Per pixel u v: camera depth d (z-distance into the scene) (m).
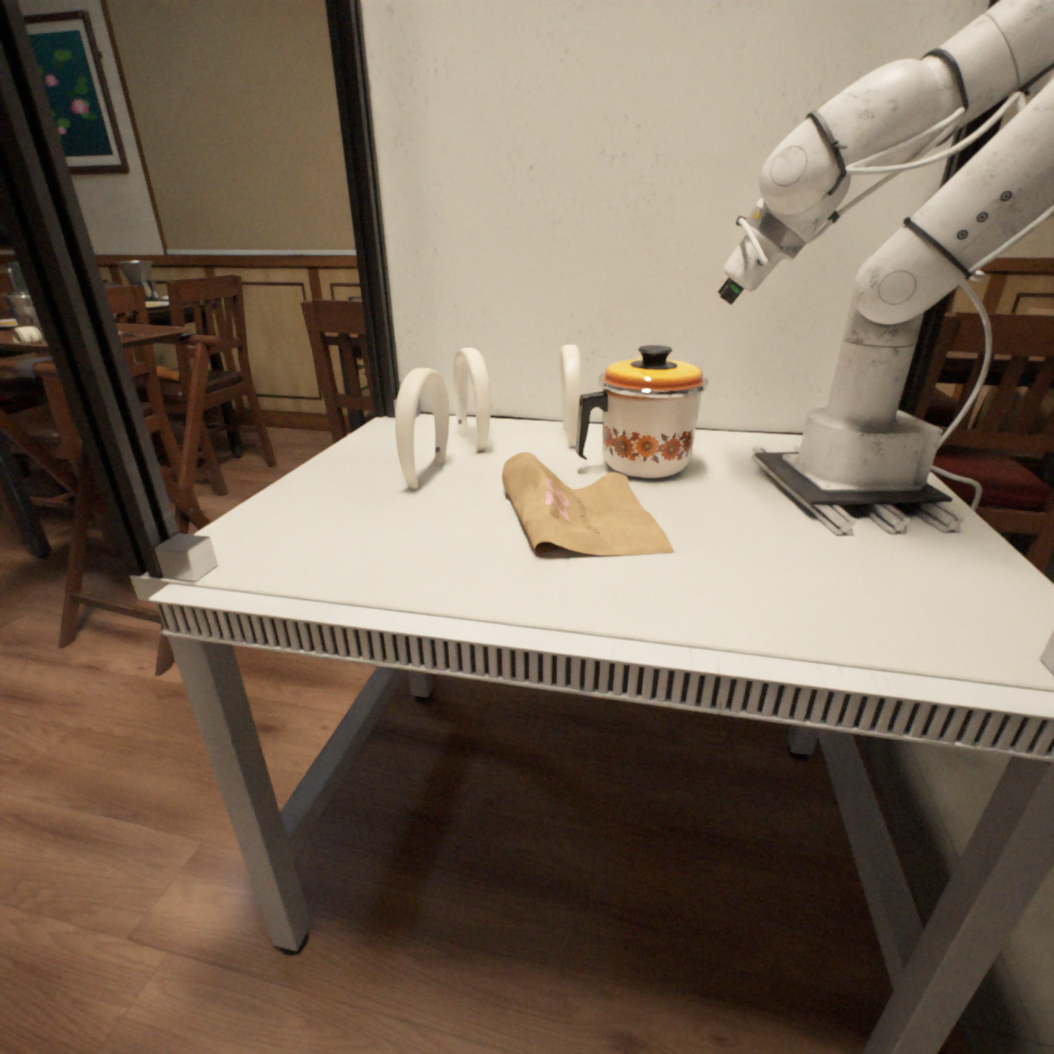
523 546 0.676
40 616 1.783
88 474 1.642
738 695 0.492
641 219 0.954
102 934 0.973
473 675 0.544
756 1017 0.866
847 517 0.694
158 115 2.870
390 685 1.203
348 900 1.020
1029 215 0.529
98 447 0.559
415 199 1.012
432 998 0.889
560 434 1.049
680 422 0.806
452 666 0.544
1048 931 0.970
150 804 1.194
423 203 1.009
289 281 3.098
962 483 1.490
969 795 1.203
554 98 0.904
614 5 0.842
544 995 0.892
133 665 1.578
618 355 1.055
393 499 0.797
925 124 0.588
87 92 2.901
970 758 1.287
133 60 2.788
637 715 1.407
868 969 0.921
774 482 0.844
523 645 0.519
